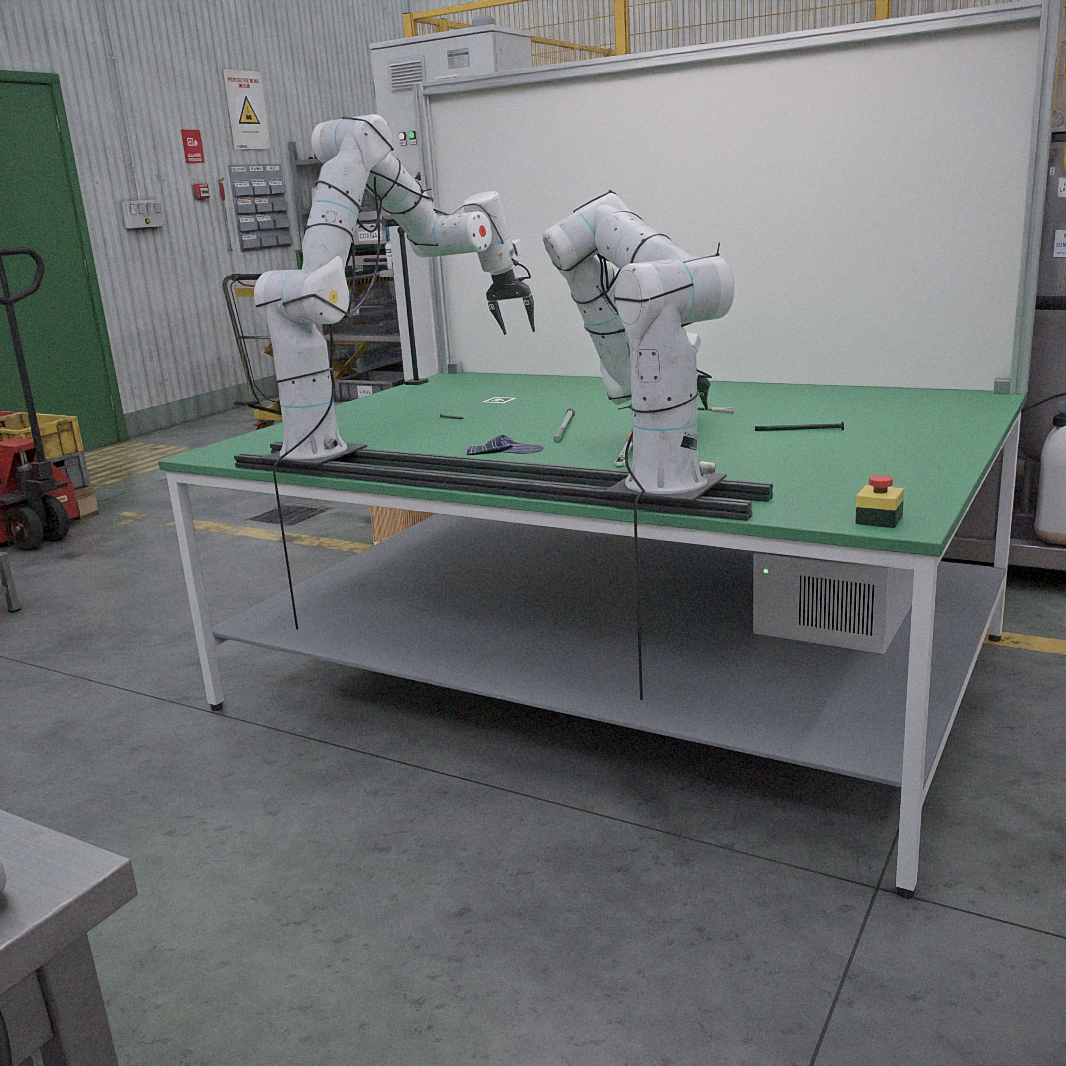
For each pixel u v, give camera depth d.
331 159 2.333
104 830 2.344
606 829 2.224
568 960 1.855
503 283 2.788
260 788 2.471
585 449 2.473
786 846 2.128
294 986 1.838
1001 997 1.709
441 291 3.565
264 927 1.993
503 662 2.518
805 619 2.501
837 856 2.087
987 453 2.212
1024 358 2.703
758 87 2.869
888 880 2.007
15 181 5.620
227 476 2.533
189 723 2.808
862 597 2.411
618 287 1.912
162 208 6.475
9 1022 0.765
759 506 1.963
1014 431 2.767
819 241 2.913
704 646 2.531
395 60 4.146
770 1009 1.716
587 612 2.780
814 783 2.340
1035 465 3.647
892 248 2.821
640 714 2.229
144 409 6.518
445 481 2.217
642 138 3.079
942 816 2.191
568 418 2.732
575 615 2.765
